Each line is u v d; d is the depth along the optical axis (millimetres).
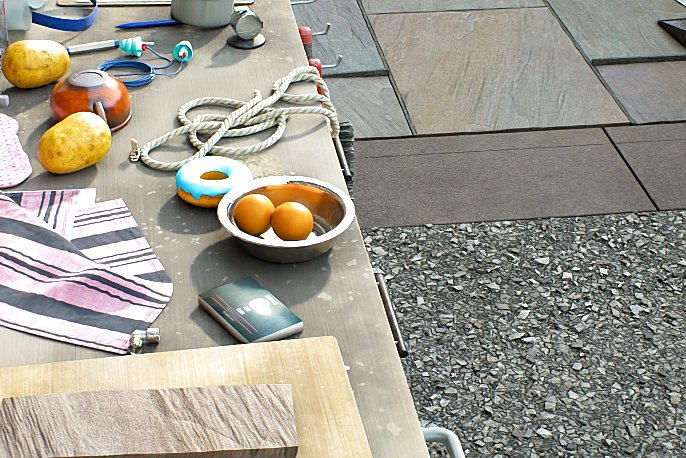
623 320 2917
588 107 3793
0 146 1851
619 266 3097
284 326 1493
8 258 1605
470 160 3514
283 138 1900
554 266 3097
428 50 4105
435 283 3029
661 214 3304
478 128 3675
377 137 3627
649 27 4289
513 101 3815
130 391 1353
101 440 1288
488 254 3135
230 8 2224
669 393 2700
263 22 2249
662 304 2963
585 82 3934
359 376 1442
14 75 1979
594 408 2657
